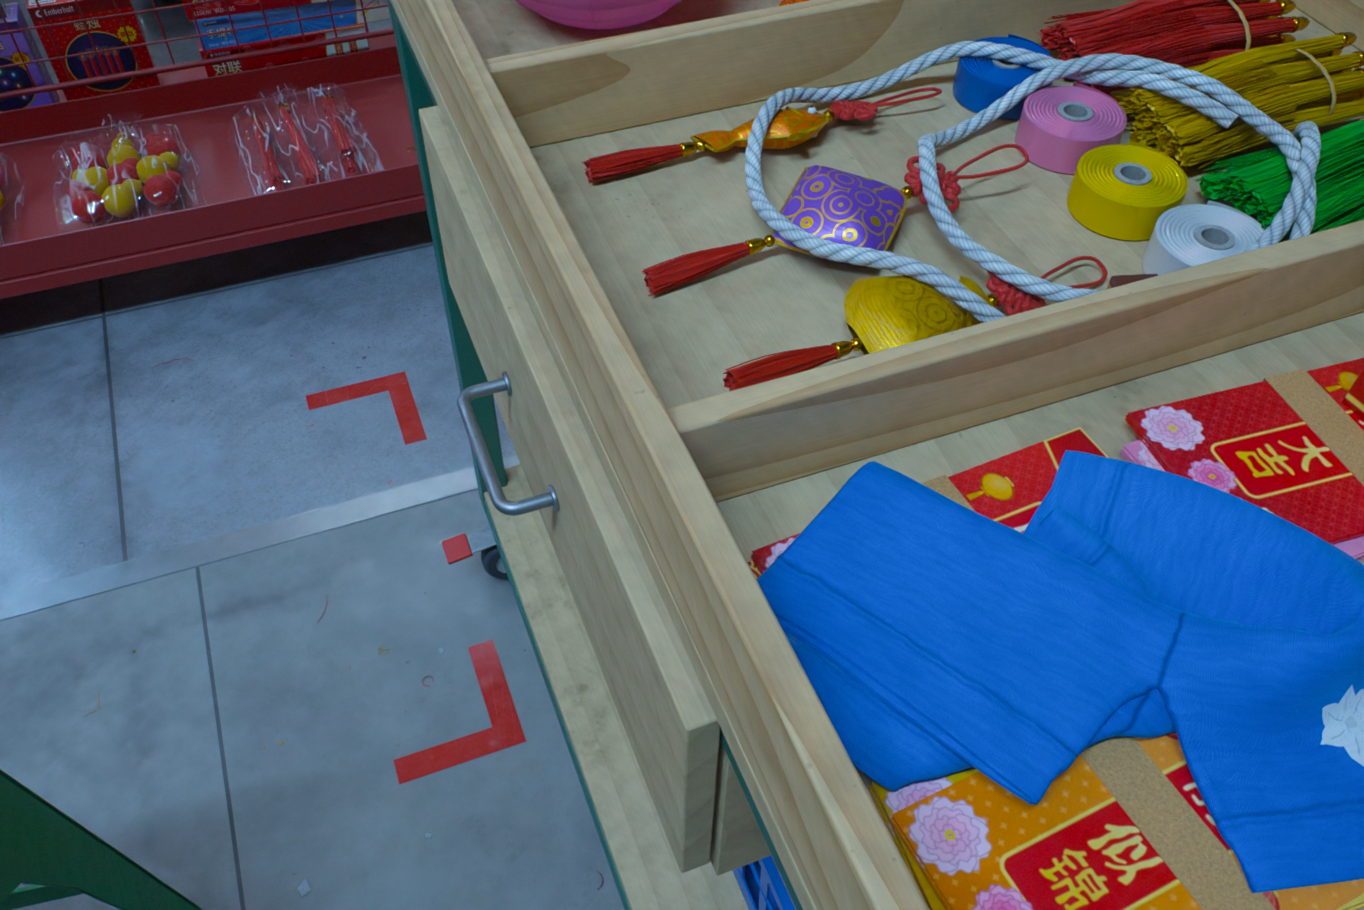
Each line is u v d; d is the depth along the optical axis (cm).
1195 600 46.4
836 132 71.3
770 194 66.9
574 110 68.8
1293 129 69.1
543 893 115.6
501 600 138.9
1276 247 55.4
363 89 190.1
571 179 67.6
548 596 122.1
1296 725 42.0
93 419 157.7
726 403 47.9
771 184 67.6
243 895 115.1
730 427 47.9
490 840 119.1
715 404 47.9
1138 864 39.5
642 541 50.7
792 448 50.5
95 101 178.2
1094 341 53.3
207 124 182.5
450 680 131.5
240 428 157.0
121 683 130.7
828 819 35.3
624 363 48.0
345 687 130.8
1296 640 41.1
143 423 157.3
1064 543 46.7
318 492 149.7
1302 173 60.3
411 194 170.7
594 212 65.5
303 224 167.2
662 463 44.4
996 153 70.0
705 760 49.1
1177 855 39.7
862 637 44.1
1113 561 45.9
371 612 137.5
